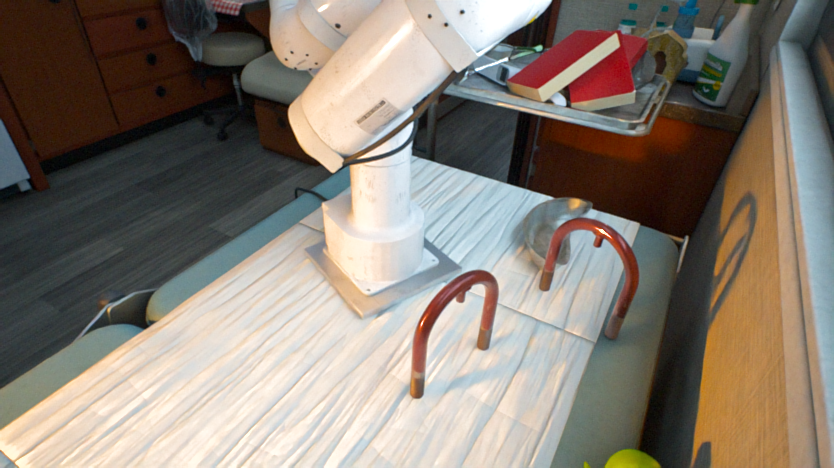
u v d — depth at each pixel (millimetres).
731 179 963
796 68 593
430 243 751
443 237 784
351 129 445
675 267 770
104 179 2462
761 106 936
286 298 658
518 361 583
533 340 611
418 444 492
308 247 733
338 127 448
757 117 934
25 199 2289
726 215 865
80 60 2371
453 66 368
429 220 822
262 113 2619
